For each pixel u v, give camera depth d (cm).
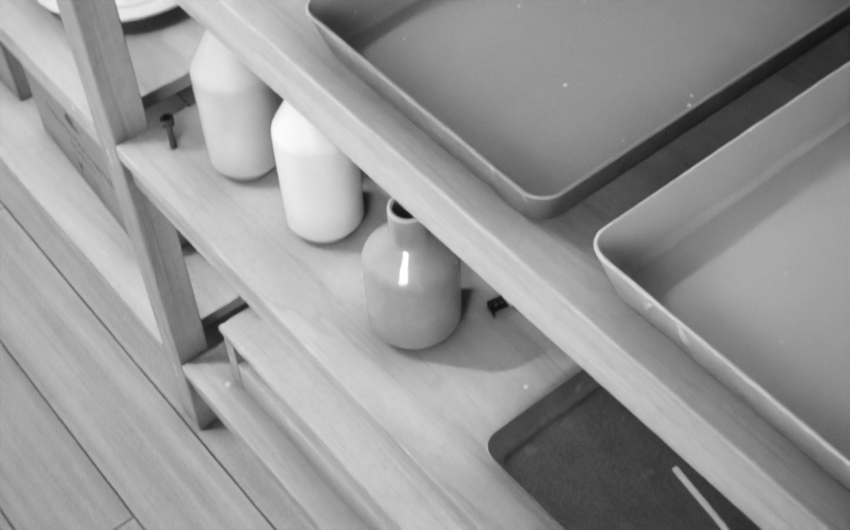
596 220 72.6
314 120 85.6
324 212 113.0
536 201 69.5
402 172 77.0
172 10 138.6
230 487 159.5
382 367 108.6
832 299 68.1
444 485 101.4
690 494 99.7
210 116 115.9
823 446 59.3
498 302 111.6
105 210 170.0
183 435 164.4
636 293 65.7
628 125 76.7
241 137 117.2
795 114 73.5
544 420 104.1
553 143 75.9
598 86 78.9
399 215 102.9
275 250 117.0
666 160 75.3
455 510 101.2
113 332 175.1
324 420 137.2
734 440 63.4
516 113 77.6
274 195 121.3
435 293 103.3
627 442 102.8
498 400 106.1
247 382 147.8
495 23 82.8
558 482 100.7
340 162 109.4
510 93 78.7
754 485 63.4
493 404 105.9
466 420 105.0
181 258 142.5
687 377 65.8
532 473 101.3
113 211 167.0
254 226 118.9
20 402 168.4
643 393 69.2
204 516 157.1
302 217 114.0
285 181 111.7
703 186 71.0
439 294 103.8
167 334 150.8
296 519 156.4
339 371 108.5
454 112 77.8
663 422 69.1
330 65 81.4
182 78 132.4
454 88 79.2
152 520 157.0
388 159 77.6
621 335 67.6
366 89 79.9
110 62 119.7
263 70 88.2
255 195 121.3
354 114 78.6
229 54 111.8
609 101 78.0
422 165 75.7
